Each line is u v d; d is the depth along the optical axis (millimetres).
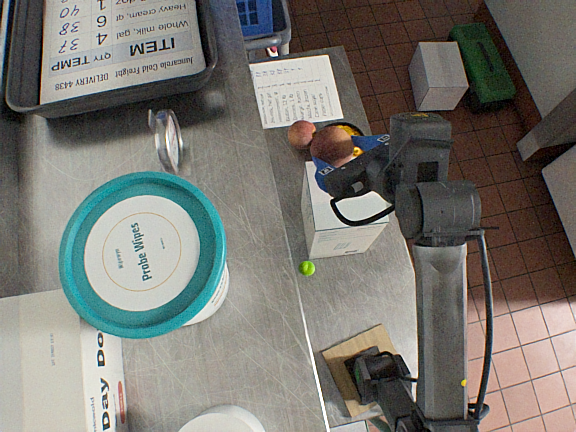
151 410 381
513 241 1878
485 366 399
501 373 1700
